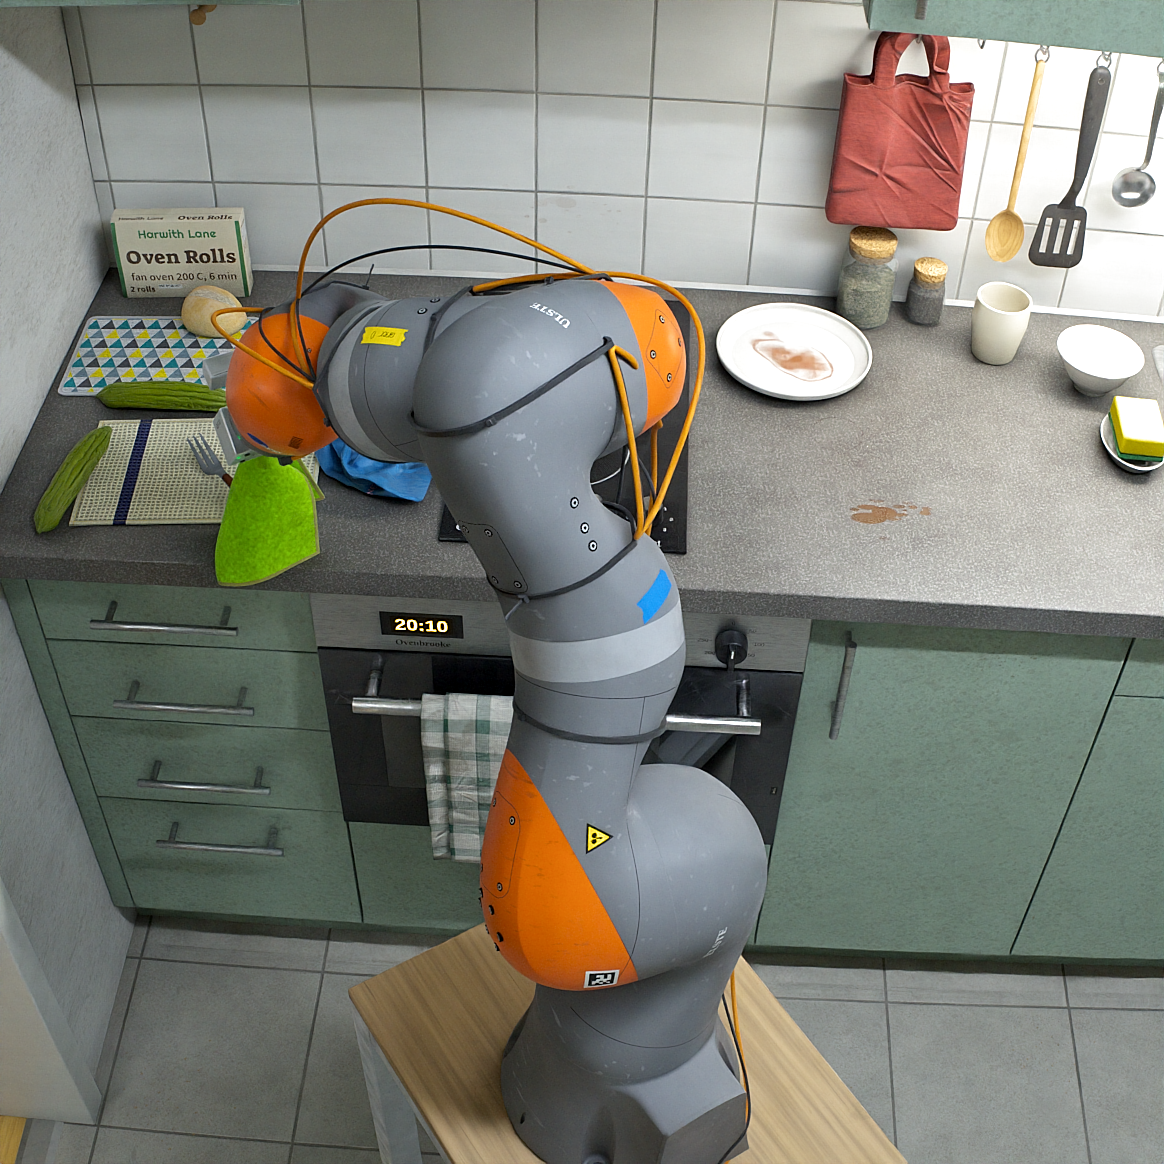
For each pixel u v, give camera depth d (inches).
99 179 83.65
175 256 83.65
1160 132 79.05
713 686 77.01
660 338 45.12
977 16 62.42
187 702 80.99
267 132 81.42
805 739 81.14
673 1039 55.06
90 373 80.65
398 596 72.51
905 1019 97.51
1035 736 80.29
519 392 42.54
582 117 80.33
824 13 75.46
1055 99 78.12
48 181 77.21
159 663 78.88
